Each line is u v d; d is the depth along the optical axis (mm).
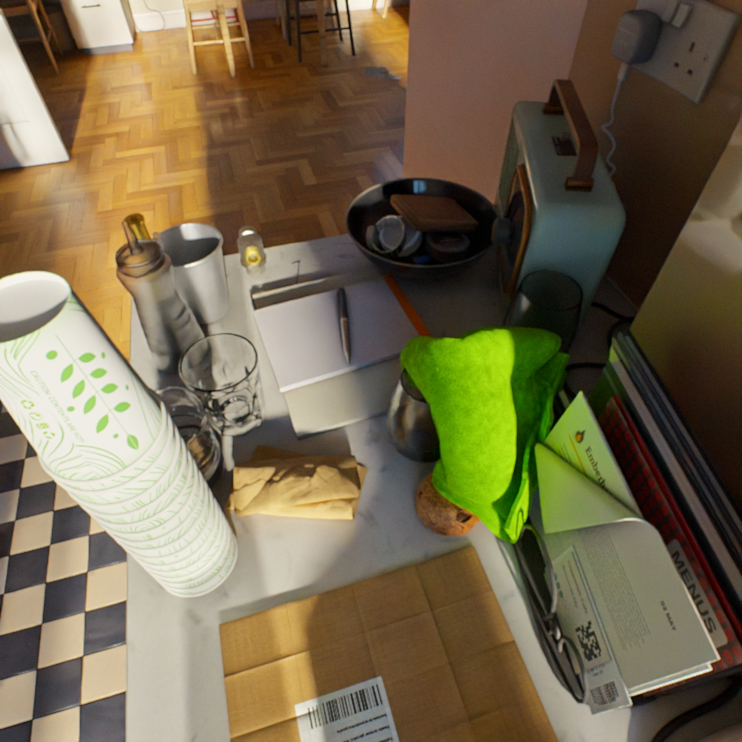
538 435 506
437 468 507
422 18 1204
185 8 3381
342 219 2451
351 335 669
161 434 321
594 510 391
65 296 255
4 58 2419
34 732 1131
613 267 753
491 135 1020
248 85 3536
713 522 343
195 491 383
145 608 466
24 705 1165
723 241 413
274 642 445
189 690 423
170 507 357
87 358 258
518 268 599
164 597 472
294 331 674
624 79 616
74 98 3424
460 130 1148
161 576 434
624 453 411
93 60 3899
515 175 644
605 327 702
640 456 388
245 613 463
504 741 397
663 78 582
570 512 420
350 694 419
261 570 489
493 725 404
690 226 441
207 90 3485
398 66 3757
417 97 1347
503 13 881
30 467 1576
